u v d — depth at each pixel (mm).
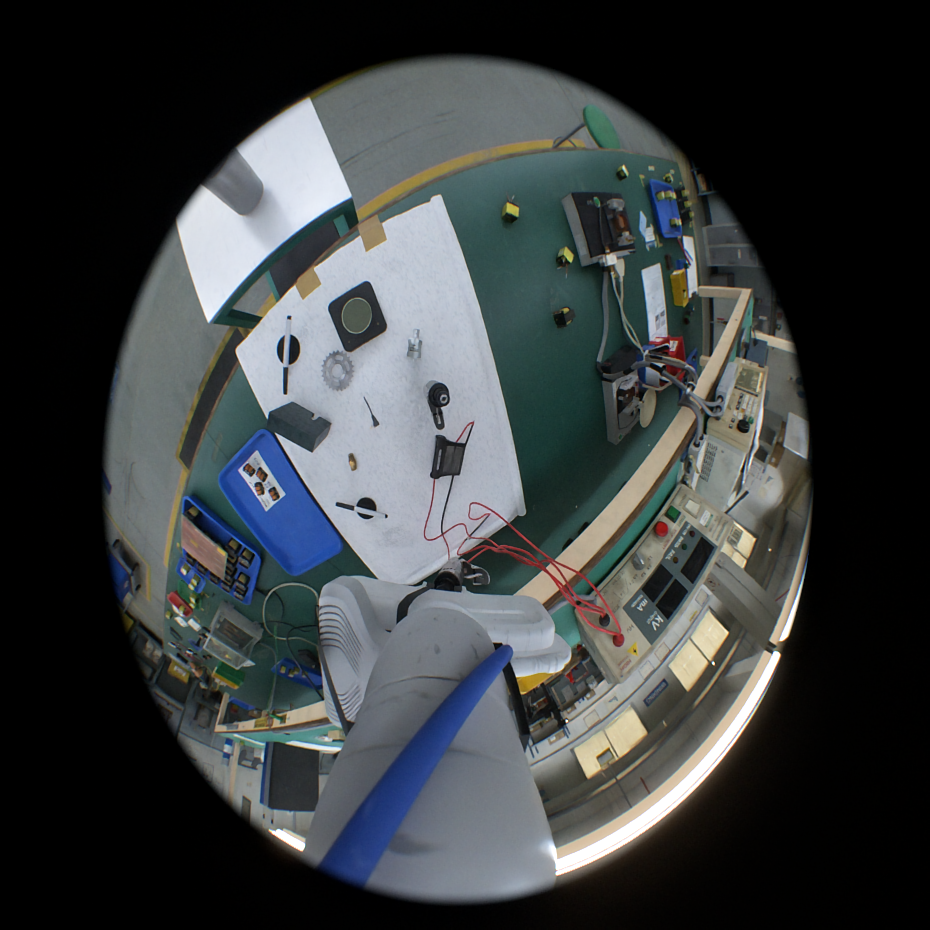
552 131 505
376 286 304
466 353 406
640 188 277
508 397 509
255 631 537
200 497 331
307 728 348
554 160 246
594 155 230
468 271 360
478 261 354
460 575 272
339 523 470
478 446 504
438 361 398
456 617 102
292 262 465
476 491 556
